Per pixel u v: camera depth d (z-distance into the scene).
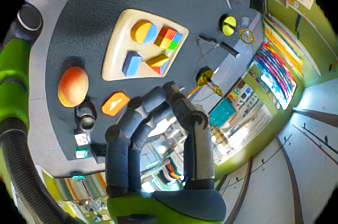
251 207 1.085
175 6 0.179
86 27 0.111
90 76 0.210
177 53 0.327
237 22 0.308
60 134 0.230
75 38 0.110
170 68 0.365
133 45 0.210
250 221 0.597
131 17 0.147
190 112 0.095
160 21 0.194
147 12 0.167
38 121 0.487
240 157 4.322
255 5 0.164
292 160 0.966
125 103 0.352
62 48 0.098
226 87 3.821
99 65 0.208
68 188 1.446
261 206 0.803
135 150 0.107
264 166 2.348
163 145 4.673
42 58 0.237
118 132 0.087
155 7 0.163
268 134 3.418
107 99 0.298
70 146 0.303
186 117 0.093
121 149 0.082
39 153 0.553
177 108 0.102
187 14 0.215
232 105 4.575
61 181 1.382
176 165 3.027
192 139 0.080
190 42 0.314
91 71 0.203
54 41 0.063
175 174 3.020
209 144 0.078
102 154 0.404
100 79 0.238
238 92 4.065
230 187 3.169
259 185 1.694
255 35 2.005
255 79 3.739
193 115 0.091
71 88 0.130
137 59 0.220
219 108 4.513
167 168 3.191
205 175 0.062
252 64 3.700
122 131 0.090
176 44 0.253
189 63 0.397
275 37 1.499
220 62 0.516
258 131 3.772
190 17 0.228
